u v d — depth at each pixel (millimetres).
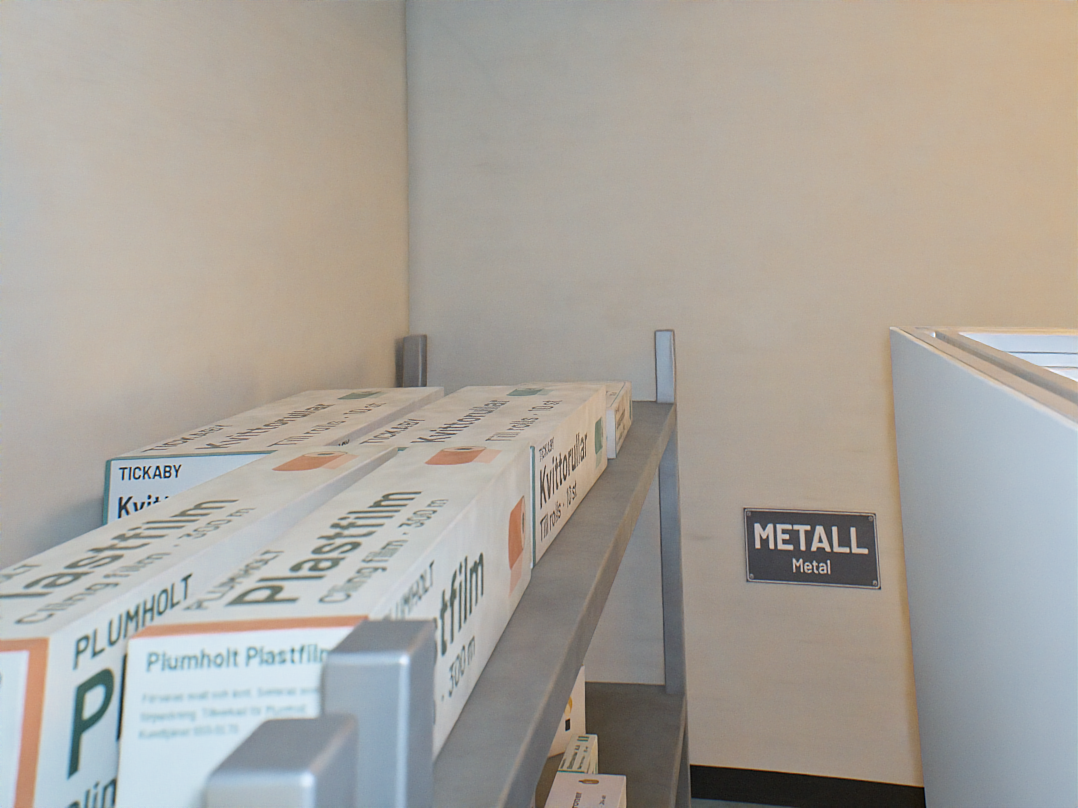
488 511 569
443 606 477
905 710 1411
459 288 1542
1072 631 401
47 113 793
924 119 1450
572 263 1517
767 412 1459
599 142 1522
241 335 1056
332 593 406
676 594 1402
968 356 606
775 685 1437
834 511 1435
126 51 887
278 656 373
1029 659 465
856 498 1434
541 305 1521
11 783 376
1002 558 497
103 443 848
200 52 998
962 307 1427
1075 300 1407
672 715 1337
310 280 1215
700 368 1478
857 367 1444
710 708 1449
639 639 1469
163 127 933
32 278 774
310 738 269
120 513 768
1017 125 1431
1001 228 1426
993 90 1439
